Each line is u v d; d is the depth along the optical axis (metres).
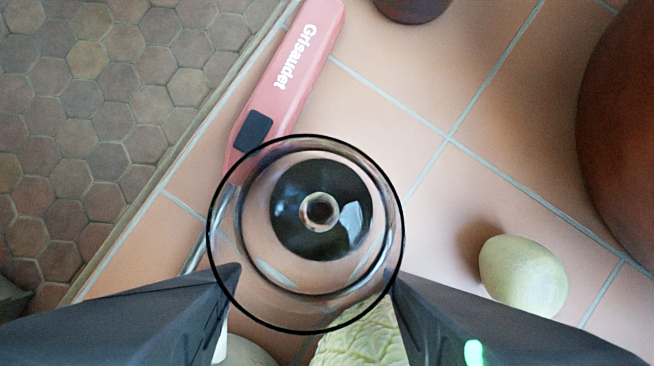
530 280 0.149
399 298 0.086
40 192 1.083
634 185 0.148
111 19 1.119
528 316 0.060
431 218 0.199
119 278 0.197
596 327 0.195
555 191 0.200
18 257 1.081
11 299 0.985
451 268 0.197
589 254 0.198
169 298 0.060
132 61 1.112
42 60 1.110
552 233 0.199
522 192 0.200
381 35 0.206
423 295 0.071
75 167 1.088
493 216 0.199
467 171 0.201
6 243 1.077
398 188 0.200
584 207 0.200
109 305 0.054
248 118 0.176
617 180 0.160
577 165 0.201
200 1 1.121
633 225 0.162
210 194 0.200
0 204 1.080
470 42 0.206
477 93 0.204
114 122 1.096
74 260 1.068
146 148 1.090
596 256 0.198
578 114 0.194
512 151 0.202
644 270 0.197
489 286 0.170
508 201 0.200
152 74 1.106
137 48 1.111
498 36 0.206
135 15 1.119
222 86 0.213
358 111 0.203
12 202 1.085
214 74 1.105
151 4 1.125
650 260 0.168
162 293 0.063
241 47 1.116
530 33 0.206
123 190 1.082
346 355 0.126
